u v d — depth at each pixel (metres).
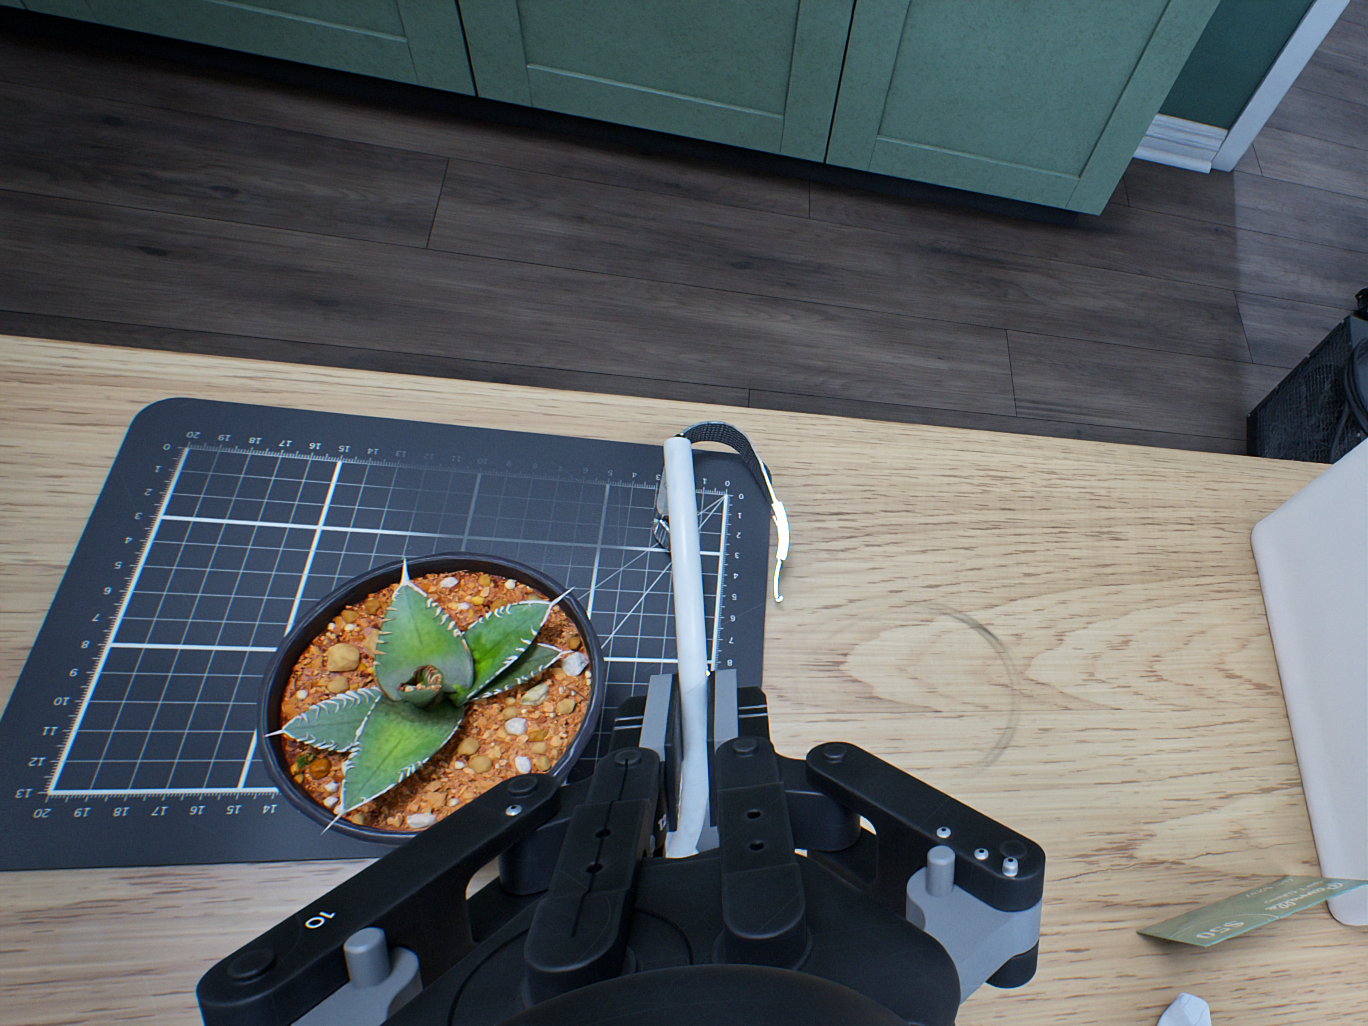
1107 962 0.369
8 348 0.339
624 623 0.365
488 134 1.369
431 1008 0.122
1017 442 0.477
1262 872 0.411
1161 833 0.403
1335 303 1.879
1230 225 1.882
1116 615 0.448
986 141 1.449
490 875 0.313
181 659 0.310
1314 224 1.985
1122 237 1.750
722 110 1.339
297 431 0.357
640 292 1.330
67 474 0.326
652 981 0.096
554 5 1.180
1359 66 2.386
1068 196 1.563
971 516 0.447
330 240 1.206
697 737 0.218
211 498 0.336
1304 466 0.541
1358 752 0.403
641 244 1.370
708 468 0.408
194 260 1.133
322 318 1.154
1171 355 1.644
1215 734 0.436
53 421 0.332
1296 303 1.835
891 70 1.307
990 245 1.619
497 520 0.367
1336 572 0.429
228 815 0.295
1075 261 1.674
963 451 0.463
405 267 1.224
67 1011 0.264
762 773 0.178
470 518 0.363
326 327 1.150
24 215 1.090
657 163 1.452
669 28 1.225
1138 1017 0.363
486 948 0.132
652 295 1.335
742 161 1.499
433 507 0.361
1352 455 0.425
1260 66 1.747
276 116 1.264
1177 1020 0.349
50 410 0.334
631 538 0.382
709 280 1.381
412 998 0.135
